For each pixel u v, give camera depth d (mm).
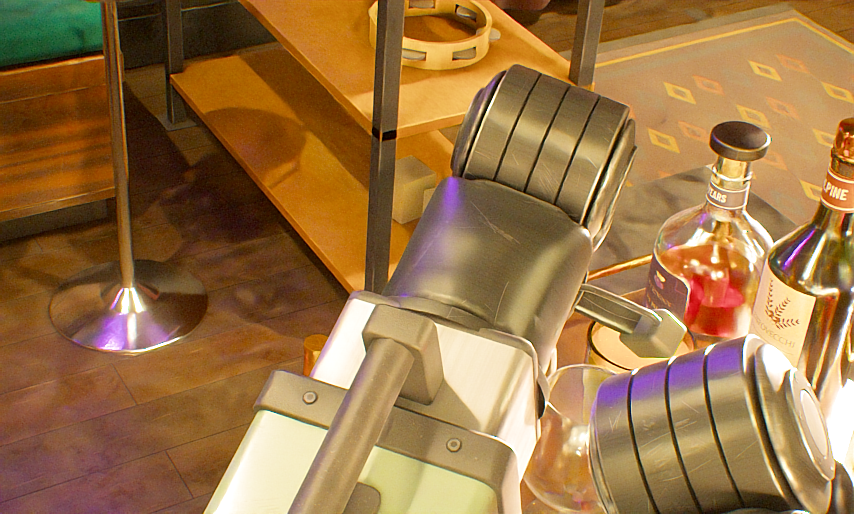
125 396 2374
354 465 433
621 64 3449
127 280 2518
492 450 460
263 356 2481
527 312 513
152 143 3016
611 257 1978
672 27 3625
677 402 434
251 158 2769
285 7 2531
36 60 2466
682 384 437
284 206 2643
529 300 515
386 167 2256
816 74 3468
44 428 2302
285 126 2876
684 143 3166
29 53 2436
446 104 2295
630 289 1921
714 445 424
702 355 445
